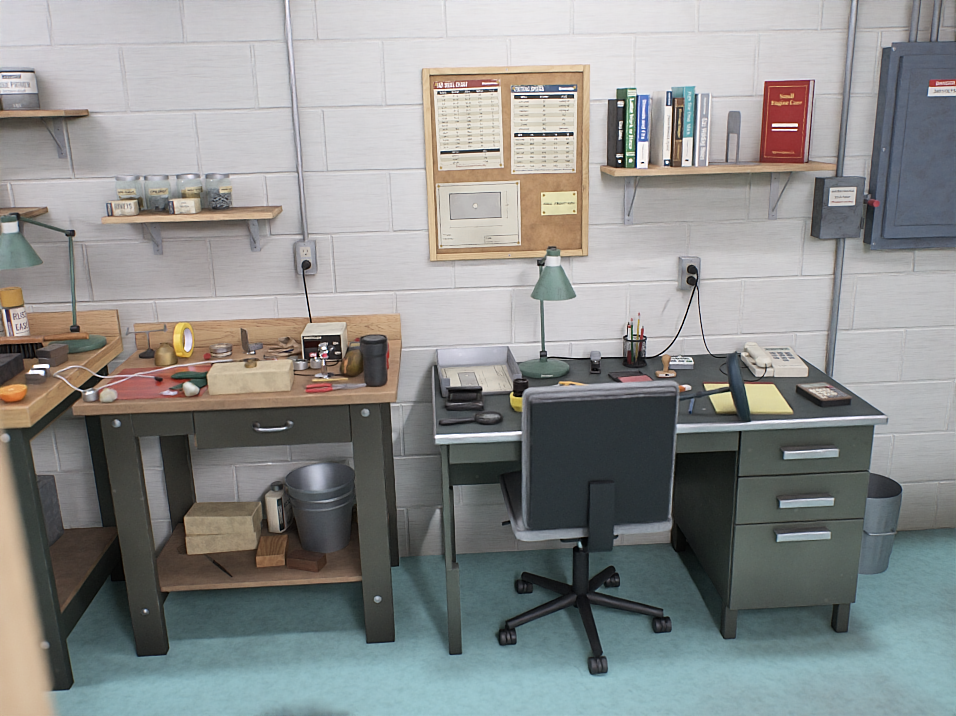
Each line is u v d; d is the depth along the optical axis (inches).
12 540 29.10
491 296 120.86
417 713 97.62
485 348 121.63
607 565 127.54
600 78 113.60
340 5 109.20
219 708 99.23
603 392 93.65
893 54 111.82
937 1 111.64
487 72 111.70
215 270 117.50
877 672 102.59
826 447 100.77
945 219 117.52
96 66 109.44
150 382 104.57
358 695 100.83
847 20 113.47
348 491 114.06
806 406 102.94
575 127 114.54
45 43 108.34
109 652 109.97
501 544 131.71
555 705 98.36
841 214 117.53
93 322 117.63
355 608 118.24
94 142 111.96
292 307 119.57
